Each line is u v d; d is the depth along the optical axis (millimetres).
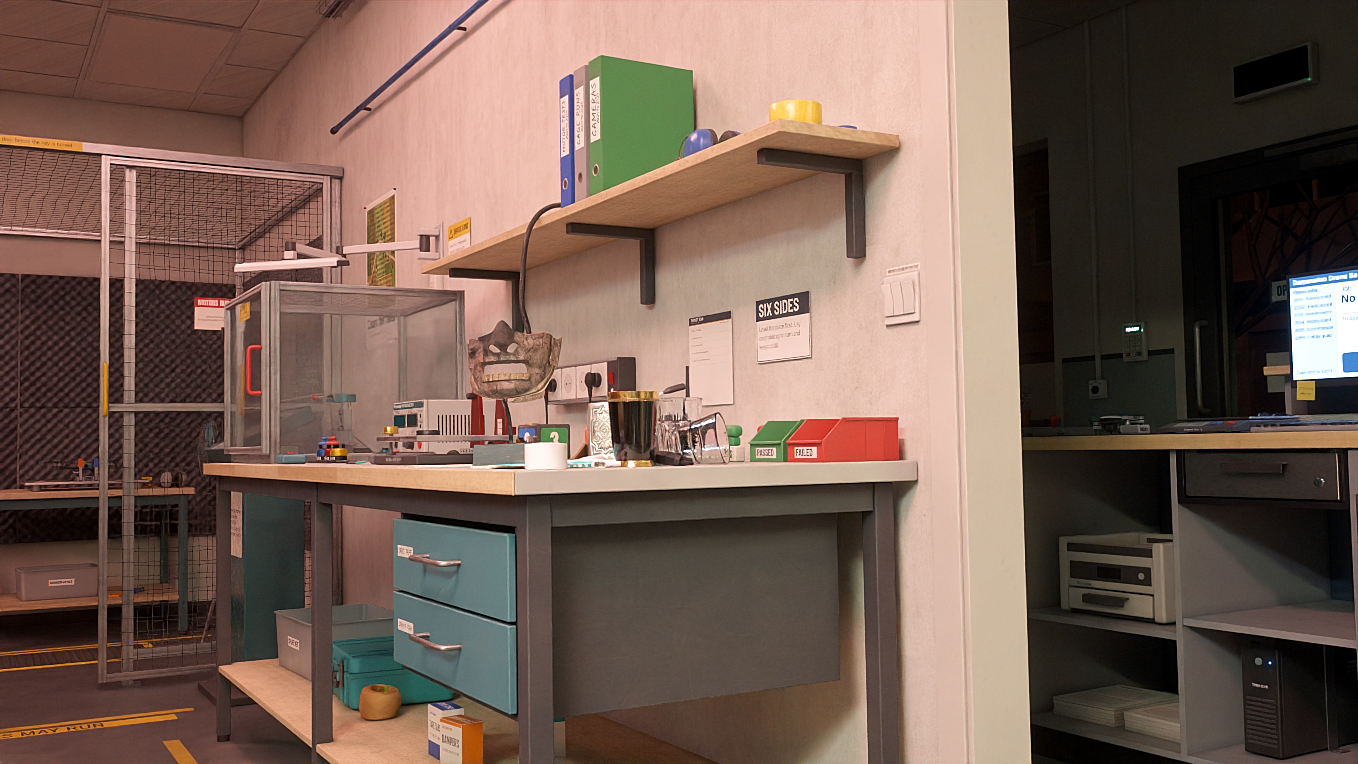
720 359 2716
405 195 4675
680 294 2880
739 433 2283
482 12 4001
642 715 3017
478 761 2572
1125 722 3403
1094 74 5912
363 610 4112
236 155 7375
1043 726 3534
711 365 2748
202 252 7251
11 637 6314
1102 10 5816
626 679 1964
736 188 2528
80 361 6873
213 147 7312
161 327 7094
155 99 7010
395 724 3066
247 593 4591
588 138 2739
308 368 5894
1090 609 3478
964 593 2051
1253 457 2964
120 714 4396
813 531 2159
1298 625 2984
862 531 2172
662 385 2949
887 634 2139
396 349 4750
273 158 6668
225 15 5688
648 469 1890
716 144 2244
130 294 5018
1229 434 2992
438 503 2172
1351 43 4818
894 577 2153
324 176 5384
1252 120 5185
